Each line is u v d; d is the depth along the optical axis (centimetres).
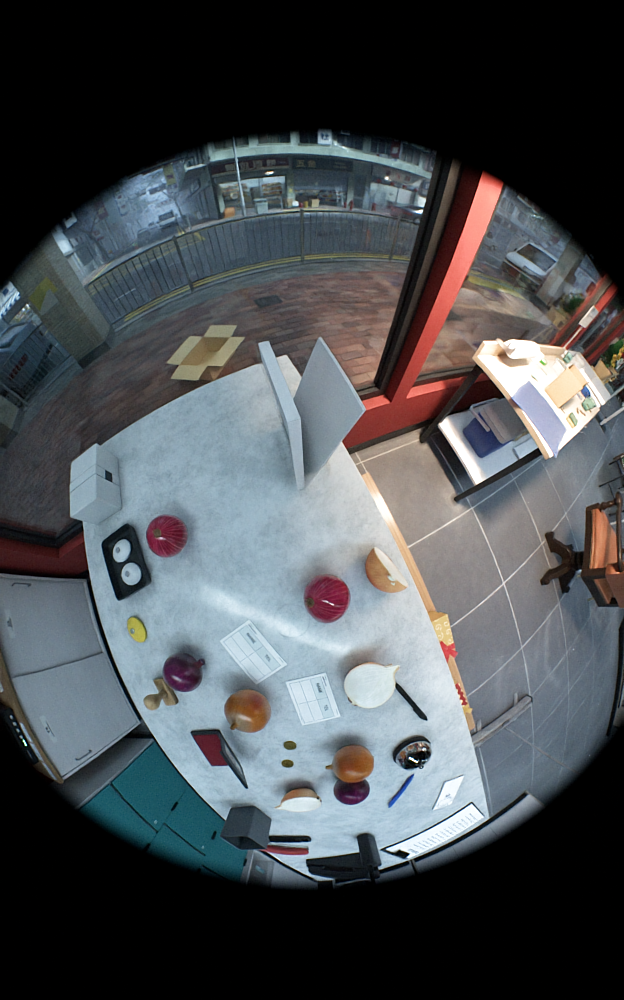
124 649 33.6
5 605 44.3
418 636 35.2
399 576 33.7
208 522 40.8
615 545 67.3
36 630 59.1
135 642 34.2
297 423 22.2
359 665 31.0
